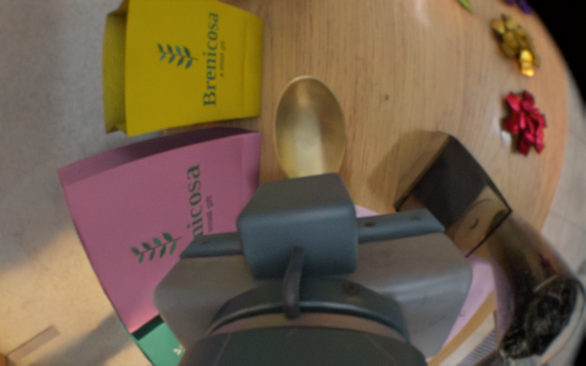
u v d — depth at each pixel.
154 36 0.129
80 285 0.289
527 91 0.056
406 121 0.175
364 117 0.202
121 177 0.161
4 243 0.163
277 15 0.197
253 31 0.205
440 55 0.118
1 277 0.160
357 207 0.249
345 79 0.195
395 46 0.144
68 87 0.180
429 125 0.161
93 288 0.312
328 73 0.203
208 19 0.157
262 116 0.278
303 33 0.194
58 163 0.212
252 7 0.206
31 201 0.191
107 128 0.190
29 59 0.112
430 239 0.060
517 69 0.056
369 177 0.226
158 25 0.126
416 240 0.062
